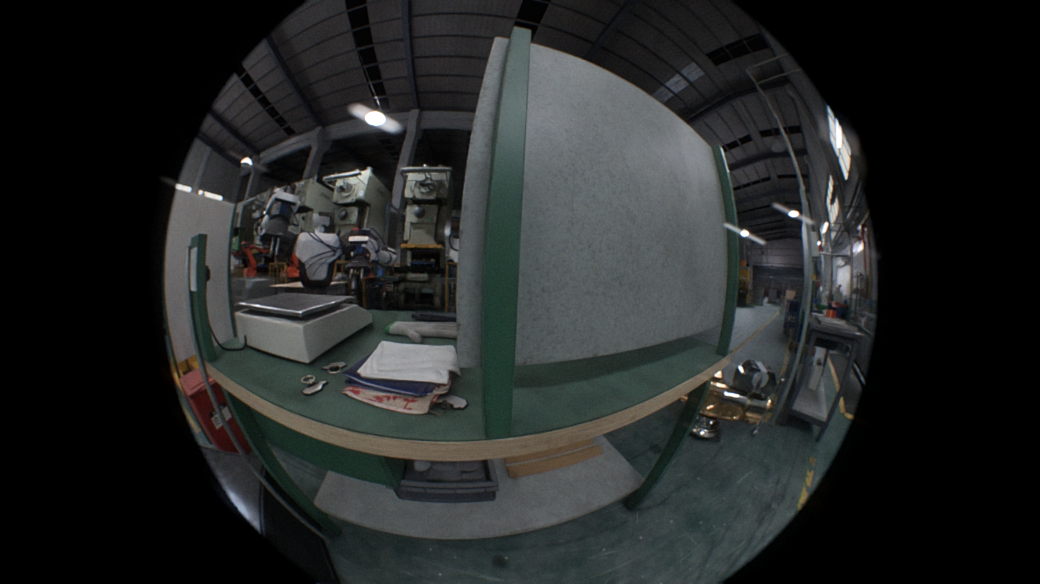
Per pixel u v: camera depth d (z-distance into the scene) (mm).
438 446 172
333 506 203
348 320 389
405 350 342
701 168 299
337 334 334
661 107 258
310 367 227
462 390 283
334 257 810
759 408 520
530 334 219
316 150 5440
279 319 205
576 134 213
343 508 222
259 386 108
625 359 411
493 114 185
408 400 225
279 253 554
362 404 195
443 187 4712
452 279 4429
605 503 431
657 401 258
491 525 362
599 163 224
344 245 877
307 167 5424
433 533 282
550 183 210
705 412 827
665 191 261
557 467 655
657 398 257
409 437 165
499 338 179
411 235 4780
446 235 5690
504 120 160
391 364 280
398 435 163
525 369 373
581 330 236
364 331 475
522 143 168
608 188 230
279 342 196
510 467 631
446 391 258
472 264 197
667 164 262
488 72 173
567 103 206
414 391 236
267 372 146
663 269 268
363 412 180
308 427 124
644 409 250
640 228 249
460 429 196
